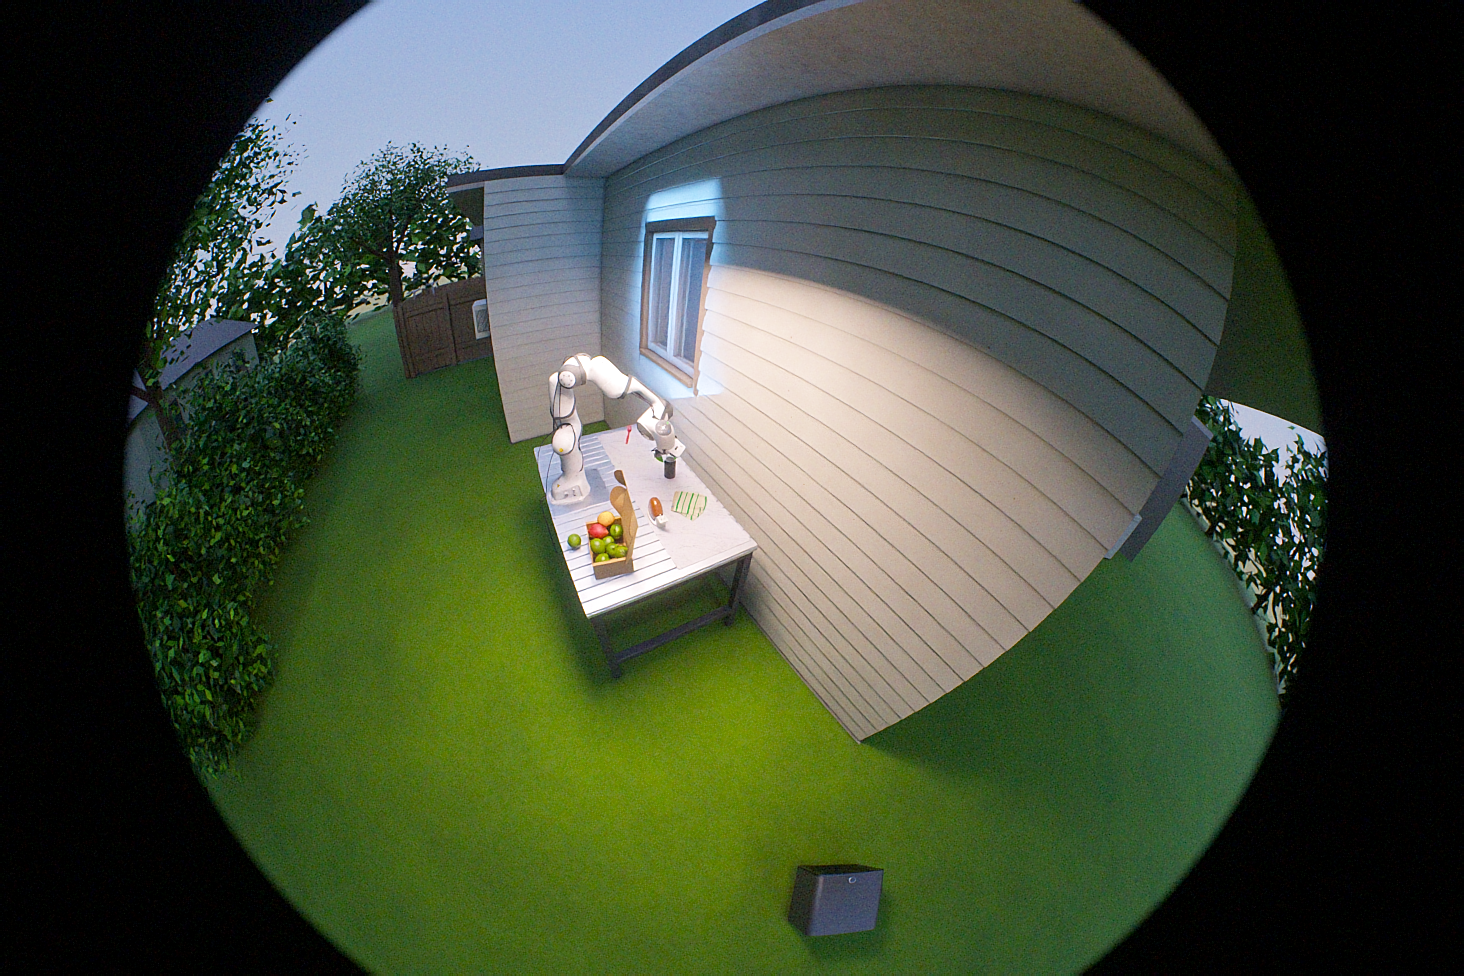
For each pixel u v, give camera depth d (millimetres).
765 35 332
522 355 2798
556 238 2306
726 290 1413
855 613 1322
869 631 1272
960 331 695
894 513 1058
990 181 437
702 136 1129
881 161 631
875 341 923
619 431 2193
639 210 1839
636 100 835
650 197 1691
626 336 2574
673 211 1552
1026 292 510
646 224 1828
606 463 1910
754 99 744
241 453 817
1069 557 571
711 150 1131
